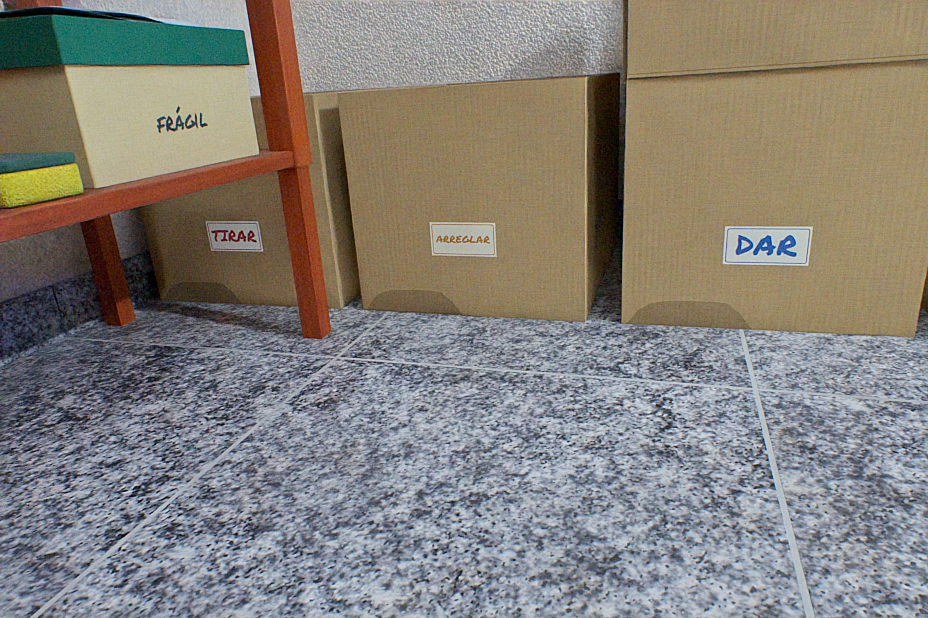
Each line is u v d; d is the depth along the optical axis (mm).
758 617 380
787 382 650
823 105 682
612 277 1011
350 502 507
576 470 529
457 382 695
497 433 591
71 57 503
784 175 715
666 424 588
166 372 770
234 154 698
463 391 675
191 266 1001
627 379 678
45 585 443
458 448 571
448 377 708
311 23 1285
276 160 727
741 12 668
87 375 776
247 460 575
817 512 463
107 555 467
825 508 467
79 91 515
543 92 759
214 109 665
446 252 865
